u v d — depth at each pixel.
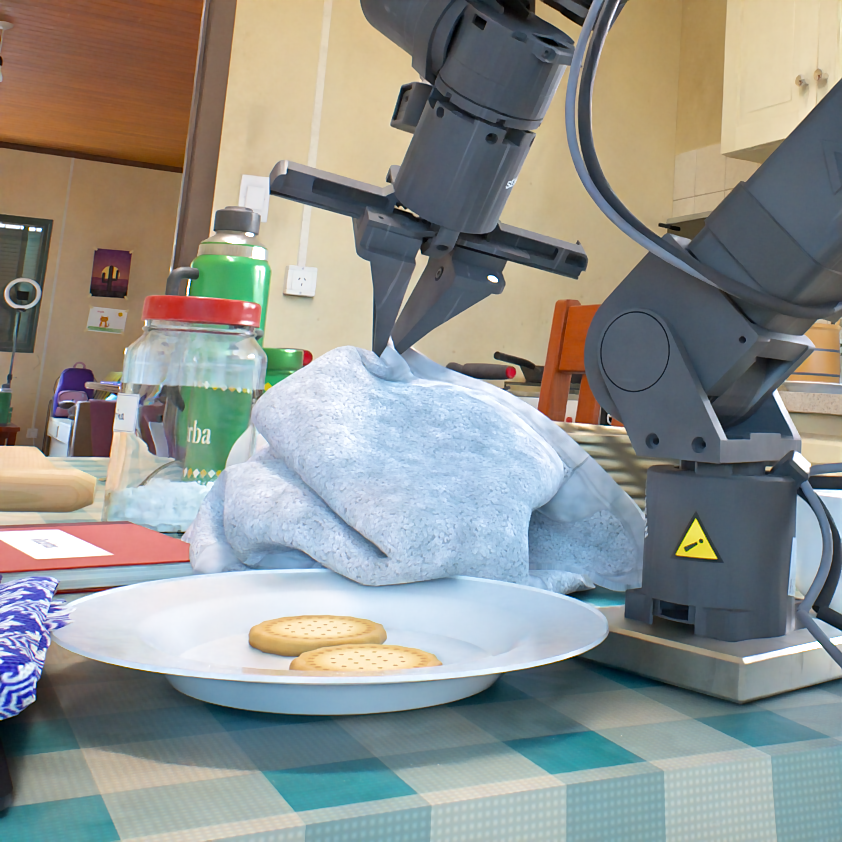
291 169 0.552
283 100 2.952
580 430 0.851
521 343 3.229
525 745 0.336
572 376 2.975
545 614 0.439
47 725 0.336
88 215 9.969
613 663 0.427
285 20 2.980
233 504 0.516
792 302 0.436
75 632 0.368
